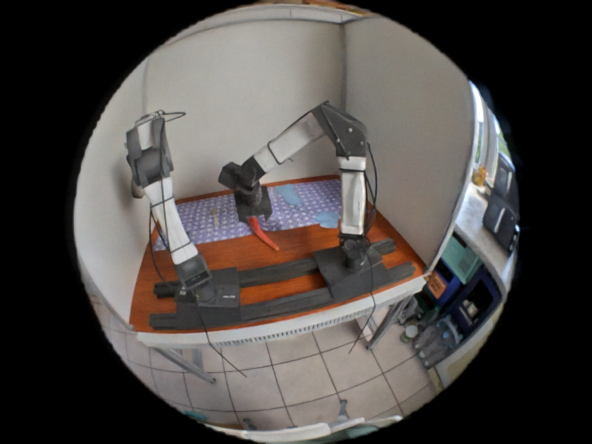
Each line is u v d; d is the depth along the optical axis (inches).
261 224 33.95
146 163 12.53
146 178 12.99
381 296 22.93
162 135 12.89
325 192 42.52
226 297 20.82
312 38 29.48
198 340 18.47
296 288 24.47
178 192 41.70
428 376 32.54
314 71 34.39
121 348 33.98
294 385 37.11
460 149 16.75
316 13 33.97
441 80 14.95
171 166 14.12
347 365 40.64
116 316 14.90
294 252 29.35
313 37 29.34
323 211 37.11
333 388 35.93
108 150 18.15
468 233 25.93
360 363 40.65
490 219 24.71
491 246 22.80
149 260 27.58
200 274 19.90
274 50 29.94
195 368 30.16
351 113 38.31
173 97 29.87
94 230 15.08
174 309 21.21
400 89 22.97
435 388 26.83
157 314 18.65
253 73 32.06
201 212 37.95
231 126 37.30
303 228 33.53
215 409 29.04
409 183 27.34
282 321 20.99
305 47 30.67
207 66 28.43
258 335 19.62
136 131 11.43
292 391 35.78
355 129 14.22
